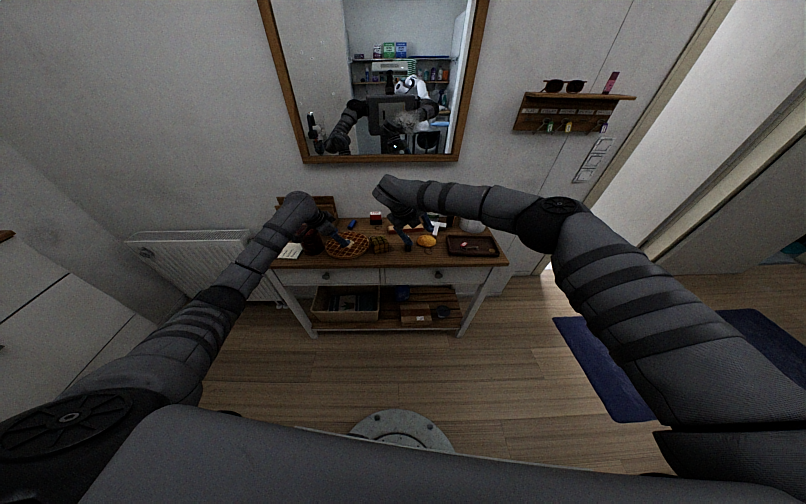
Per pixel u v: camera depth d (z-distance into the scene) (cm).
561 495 8.3
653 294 19.1
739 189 120.0
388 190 50.1
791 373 112.3
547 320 147.6
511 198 34.8
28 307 71.6
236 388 117.4
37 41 58.7
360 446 10.1
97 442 12.4
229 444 9.7
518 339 137.7
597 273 22.8
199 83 69.1
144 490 8.3
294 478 8.8
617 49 62.7
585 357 127.1
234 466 9.1
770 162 107.3
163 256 112.5
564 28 59.7
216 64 65.6
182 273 123.2
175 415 10.8
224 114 76.1
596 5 55.9
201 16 57.4
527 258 165.9
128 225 113.1
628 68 66.0
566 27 59.5
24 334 70.1
